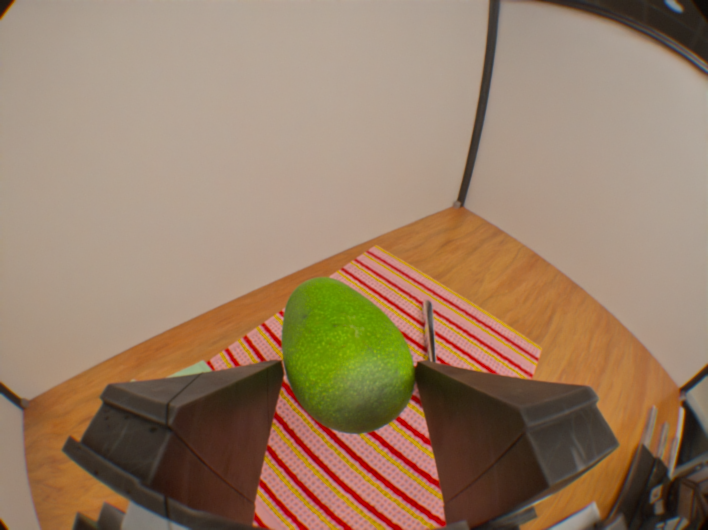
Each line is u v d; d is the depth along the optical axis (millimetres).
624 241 354
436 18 317
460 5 310
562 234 500
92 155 180
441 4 296
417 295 472
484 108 528
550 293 478
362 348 110
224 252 392
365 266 528
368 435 291
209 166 298
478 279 509
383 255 555
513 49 377
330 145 393
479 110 537
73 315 246
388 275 510
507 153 545
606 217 381
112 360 327
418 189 596
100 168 197
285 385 340
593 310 434
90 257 238
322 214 472
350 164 440
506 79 440
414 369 124
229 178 327
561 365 347
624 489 132
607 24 149
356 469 257
